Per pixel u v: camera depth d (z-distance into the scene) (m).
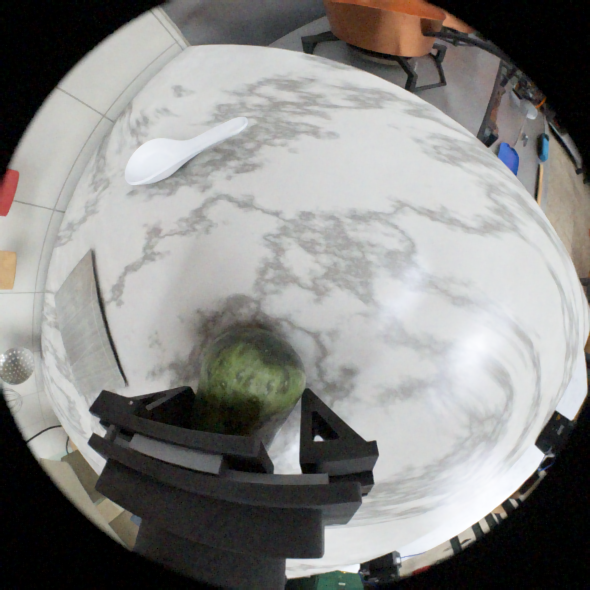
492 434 0.113
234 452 0.057
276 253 0.141
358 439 0.079
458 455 0.118
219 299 0.148
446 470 0.119
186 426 0.103
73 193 0.189
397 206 0.130
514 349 0.113
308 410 0.099
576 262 0.690
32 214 0.137
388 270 0.131
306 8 0.203
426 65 0.183
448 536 0.218
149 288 0.158
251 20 0.184
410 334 0.129
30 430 0.165
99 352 0.166
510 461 0.103
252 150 0.144
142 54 0.126
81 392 0.179
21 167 0.080
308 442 0.082
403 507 0.124
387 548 0.122
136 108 0.171
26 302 0.172
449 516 0.112
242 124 0.108
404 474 0.126
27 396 0.178
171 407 0.095
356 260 0.134
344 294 0.135
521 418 0.106
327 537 0.135
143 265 0.159
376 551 0.124
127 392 0.166
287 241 0.140
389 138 0.129
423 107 0.123
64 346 0.184
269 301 0.142
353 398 0.134
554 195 0.730
